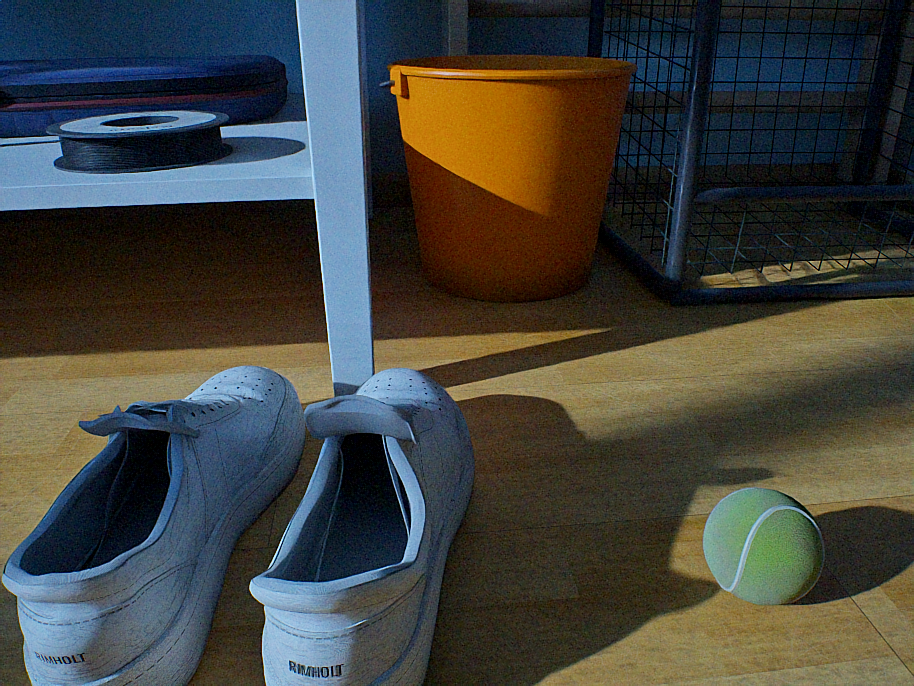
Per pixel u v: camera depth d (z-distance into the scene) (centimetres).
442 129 74.7
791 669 36.4
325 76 49.9
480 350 71.5
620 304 82.5
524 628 39.2
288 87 114.6
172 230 111.6
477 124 72.5
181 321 78.5
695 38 69.2
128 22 107.9
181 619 34.8
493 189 75.7
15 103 70.8
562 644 38.2
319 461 37.8
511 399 62.5
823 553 38.2
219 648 37.9
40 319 79.3
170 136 56.3
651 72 119.7
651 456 54.4
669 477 51.9
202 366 68.5
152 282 90.0
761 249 101.5
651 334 74.9
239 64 78.0
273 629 30.8
